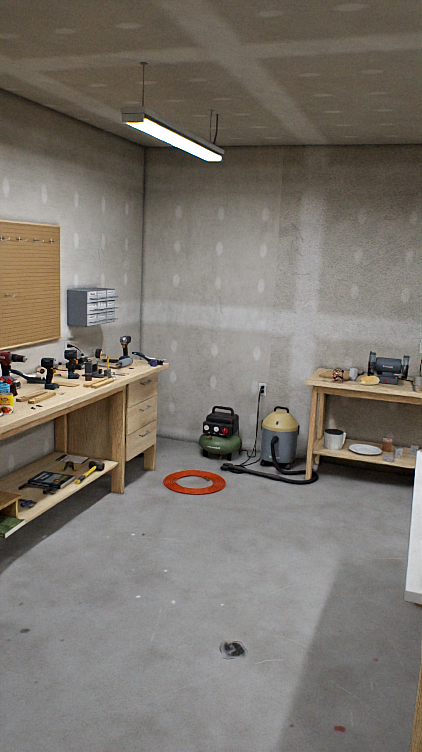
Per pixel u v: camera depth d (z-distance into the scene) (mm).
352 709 2465
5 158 3773
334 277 5136
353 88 3304
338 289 5142
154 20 2465
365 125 4194
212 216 5401
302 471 5105
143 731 2301
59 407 3471
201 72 3144
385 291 5018
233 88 3418
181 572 3455
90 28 2589
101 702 2438
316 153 5014
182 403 5814
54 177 4271
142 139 5131
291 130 4477
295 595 3276
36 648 2745
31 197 4055
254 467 5223
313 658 2767
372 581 3457
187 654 2753
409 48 2646
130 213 5383
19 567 3425
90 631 2885
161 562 3555
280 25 2453
